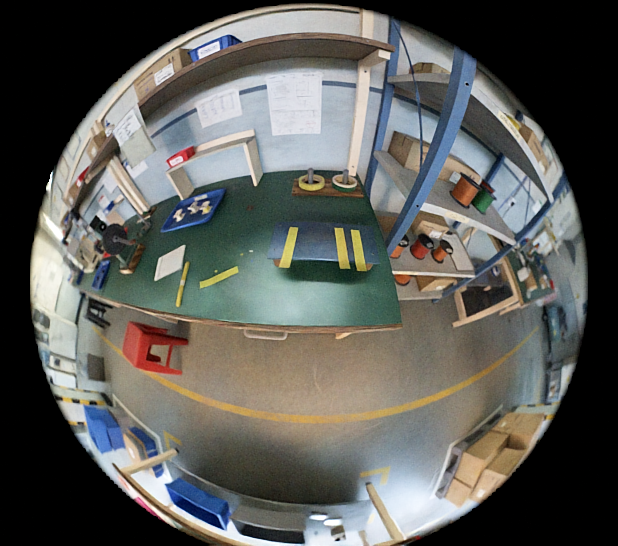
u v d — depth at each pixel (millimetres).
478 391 669
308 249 352
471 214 322
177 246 461
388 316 342
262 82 240
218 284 386
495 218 350
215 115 333
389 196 760
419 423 682
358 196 529
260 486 462
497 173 317
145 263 438
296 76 230
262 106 347
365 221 477
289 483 502
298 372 933
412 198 322
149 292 378
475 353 852
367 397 837
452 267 665
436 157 193
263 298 368
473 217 316
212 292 376
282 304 361
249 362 958
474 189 261
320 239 365
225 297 370
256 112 369
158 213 603
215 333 1041
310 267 402
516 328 831
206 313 351
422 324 1036
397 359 938
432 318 1050
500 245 484
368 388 865
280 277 392
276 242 364
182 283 380
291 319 346
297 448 676
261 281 388
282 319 346
